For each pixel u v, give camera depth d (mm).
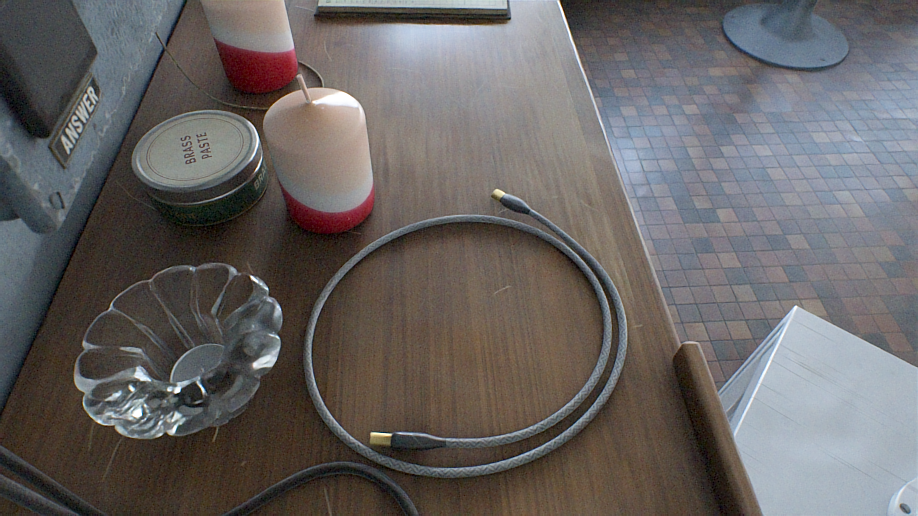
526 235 436
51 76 216
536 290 404
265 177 460
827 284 1520
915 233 1635
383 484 315
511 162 487
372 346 375
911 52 2222
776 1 2461
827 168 1804
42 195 219
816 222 1659
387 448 333
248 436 337
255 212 449
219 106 532
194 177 415
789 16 2171
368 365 366
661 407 350
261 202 455
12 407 347
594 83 2078
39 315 390
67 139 234
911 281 1528
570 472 325
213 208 426
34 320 385
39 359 367
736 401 713
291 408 348
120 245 427
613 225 443
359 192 416
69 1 229
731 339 1413
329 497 316
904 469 503
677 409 349
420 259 421
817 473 501
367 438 337
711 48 2227
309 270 414
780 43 2189
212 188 412
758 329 1432
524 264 418
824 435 523
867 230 1641
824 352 577
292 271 413
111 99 271
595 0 2453
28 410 345
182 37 605
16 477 321
